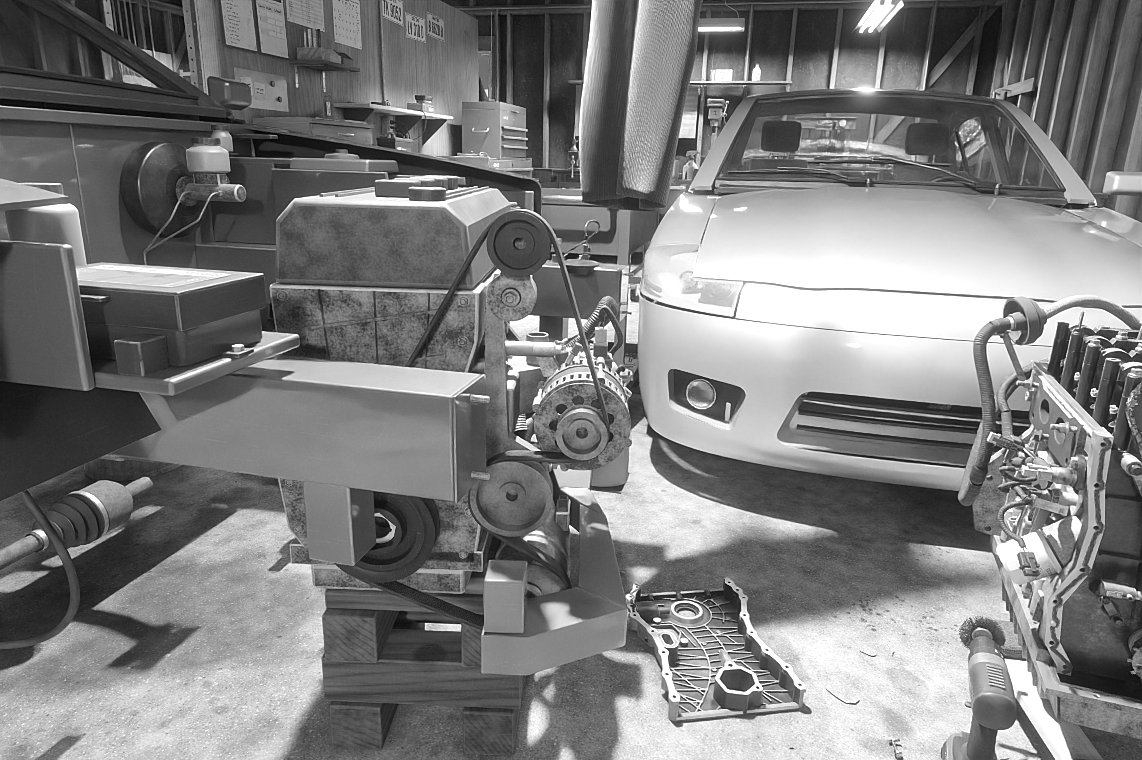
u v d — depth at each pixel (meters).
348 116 4.312
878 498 2.315
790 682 1.428
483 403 0.838
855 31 6.942
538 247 0.889
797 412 2.103
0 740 1.280
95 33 2.017
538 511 0.986
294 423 0.808
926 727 1.369
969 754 1.183
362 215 0.907
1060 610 1.116
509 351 1.051
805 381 1.960
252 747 1.280
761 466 2.535
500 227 0.883
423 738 1.311
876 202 2.620
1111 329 1.343
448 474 0.778
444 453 0.773
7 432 0.687
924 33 6.816
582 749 1.296
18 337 0.658
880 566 1.919
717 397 2.161
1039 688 1.249
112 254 1.666
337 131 3.714
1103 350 1.202
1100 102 4.512
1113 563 1.090
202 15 3.262
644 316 2.270
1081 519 1.125
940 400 1.876
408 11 4.959
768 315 1.976
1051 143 3.115
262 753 1.268
